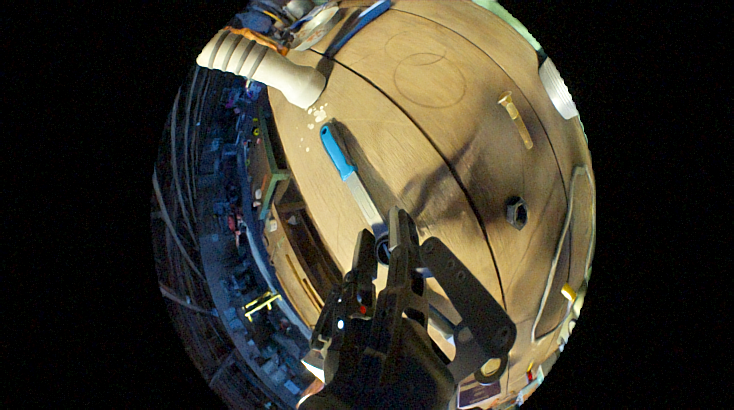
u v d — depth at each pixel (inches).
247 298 106.04
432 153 4.18
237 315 85.24
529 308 2.40
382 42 3.72
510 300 3.17
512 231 3.16
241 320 85.33
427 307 2.51
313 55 5.39
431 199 4.44
